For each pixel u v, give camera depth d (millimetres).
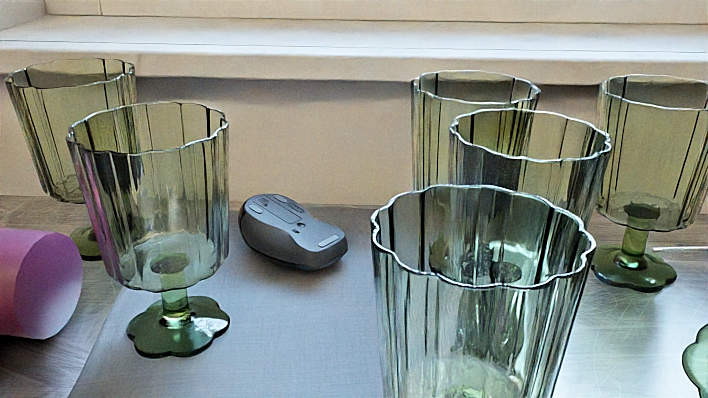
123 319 458
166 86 609
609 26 681
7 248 413
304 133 622
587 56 555
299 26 672
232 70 569
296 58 562
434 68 559
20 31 635
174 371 410
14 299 400
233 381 402
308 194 650
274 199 542
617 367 417
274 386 398
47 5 714
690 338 445
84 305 476
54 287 438
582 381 405
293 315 464
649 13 686
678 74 552
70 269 454
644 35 638
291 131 622
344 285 500
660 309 476
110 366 413
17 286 402
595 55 558
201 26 668
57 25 665
